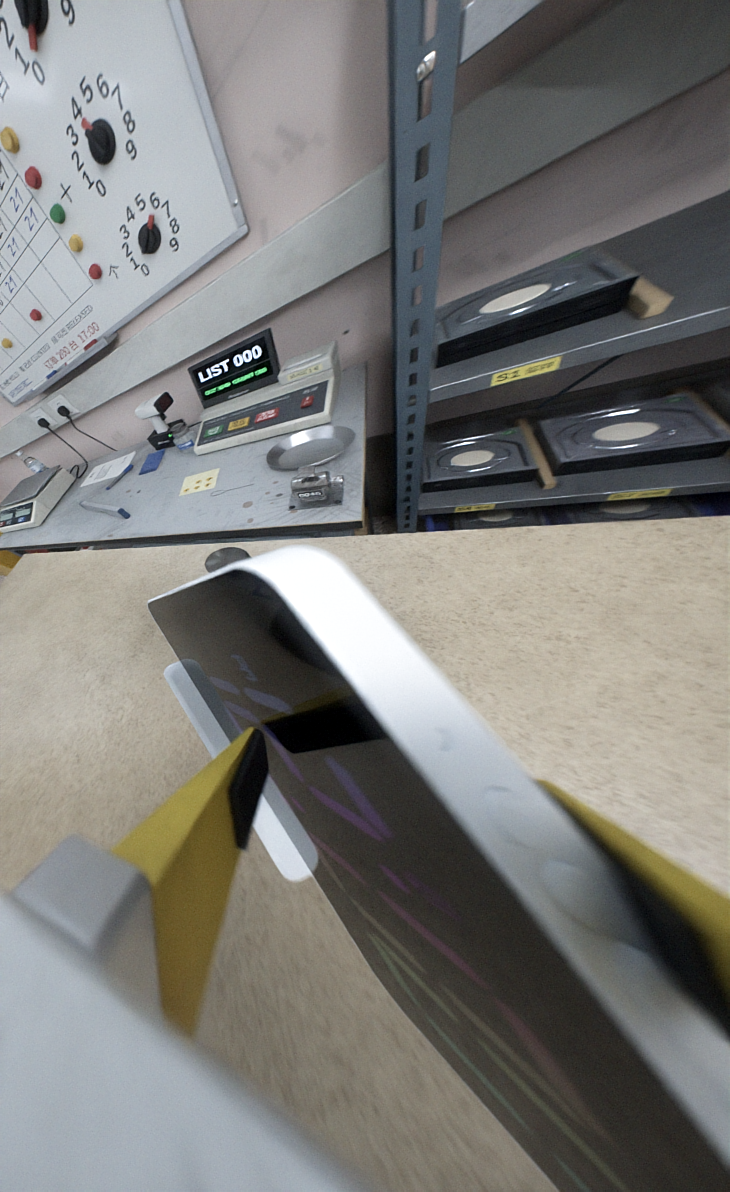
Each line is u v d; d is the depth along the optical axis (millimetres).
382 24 351
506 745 145
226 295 605
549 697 147
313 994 129
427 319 338
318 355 554
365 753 53
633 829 116
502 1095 64
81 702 299
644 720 130
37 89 453
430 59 209
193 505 621
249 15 366
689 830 110
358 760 55
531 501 526
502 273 502
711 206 358
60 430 1199
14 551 1205
